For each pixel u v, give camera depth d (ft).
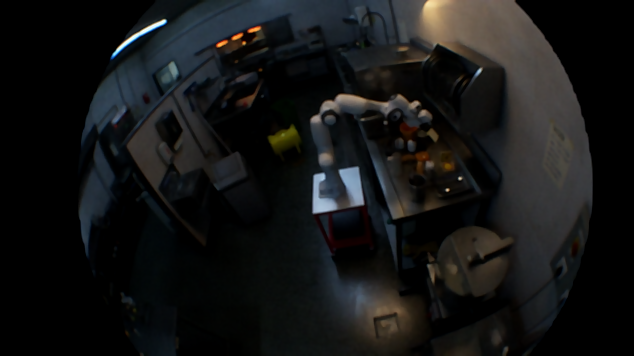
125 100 12.544
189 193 6.911
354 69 5.355
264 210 9.114
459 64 4.209
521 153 3.287
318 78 18.815
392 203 4.915
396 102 4.692
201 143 9.842
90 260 5.800
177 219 7.271
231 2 13.254
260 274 7.657
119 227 9.602
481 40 3.236
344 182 6.492
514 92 2.951
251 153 12.955
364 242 6.980
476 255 3.414
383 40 10.066
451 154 5.230
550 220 2.594
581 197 1.601
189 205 7.113
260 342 5.907
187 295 7.407
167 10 8.558
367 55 6.029
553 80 1.706
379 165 5.767
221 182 7.821
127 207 10.819
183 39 14.380
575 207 1.803
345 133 12.206
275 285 7.271
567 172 1.993
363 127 7.105
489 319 3.168
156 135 6.654
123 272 8.680
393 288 6.431
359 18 10.525
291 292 7.004
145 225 11.013
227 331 6.252
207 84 9.459
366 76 5.400
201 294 7.386
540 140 2.612
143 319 3.570
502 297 4.403
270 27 15.551
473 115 3.631
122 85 11.648
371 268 7.046
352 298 6.502
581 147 1.445
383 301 6.227
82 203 6.626
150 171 6.173
